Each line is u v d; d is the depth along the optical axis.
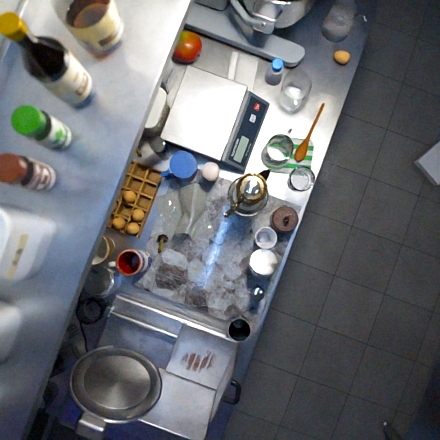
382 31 2.235
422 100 2.217
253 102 1.263
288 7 1.094
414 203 2.193
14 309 0.682
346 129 2.213
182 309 1.303
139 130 0.706
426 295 2.172
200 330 1.113
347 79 1.332
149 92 0.704
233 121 1.229
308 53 1.337
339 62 1.316
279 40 1.288
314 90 1.331
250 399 2.154
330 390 2.154
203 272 1.305
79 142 0.701
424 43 2.231
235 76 1.333
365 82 2.223
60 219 0.696
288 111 1.329
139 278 1.305
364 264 2.181
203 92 1.233
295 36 1.339
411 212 2.191
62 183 0.698
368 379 2.155
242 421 2.149
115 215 1.291
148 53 0.707
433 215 2.190
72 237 0.694
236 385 1.096
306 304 2.174
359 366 2.158
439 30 2.234
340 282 2.178
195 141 1.227
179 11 0.710
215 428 1.287
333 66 1.334
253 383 2.158
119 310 1.243
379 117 2.214
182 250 1.308
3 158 0.576
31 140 0.635
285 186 1.318
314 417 2.148
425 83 2.221
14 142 0.702
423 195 2.195
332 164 2.205
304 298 2.175
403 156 2.205
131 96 0.704
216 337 1.113
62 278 0.692
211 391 1.180
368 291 2.175
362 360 2.159
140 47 0.708
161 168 1.323
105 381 1.090
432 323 2.165
